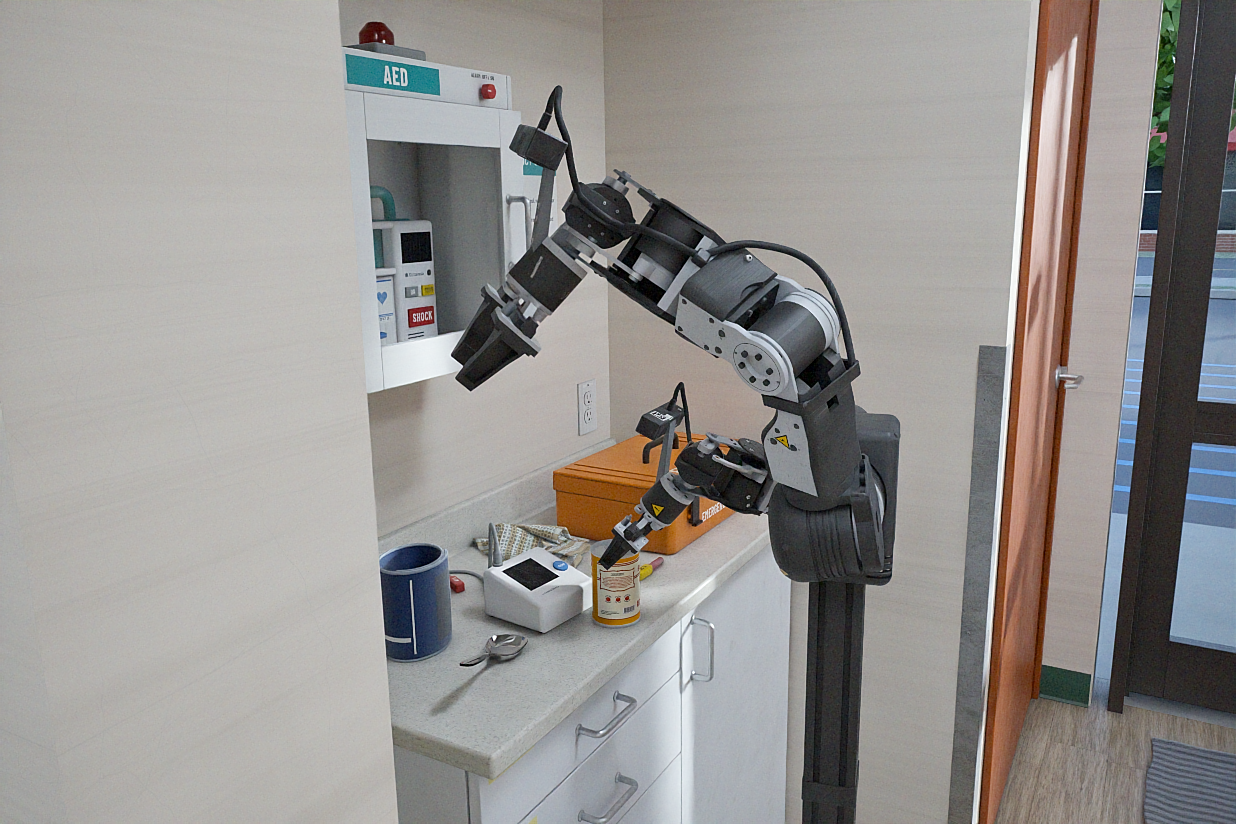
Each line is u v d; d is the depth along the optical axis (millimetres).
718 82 1866
